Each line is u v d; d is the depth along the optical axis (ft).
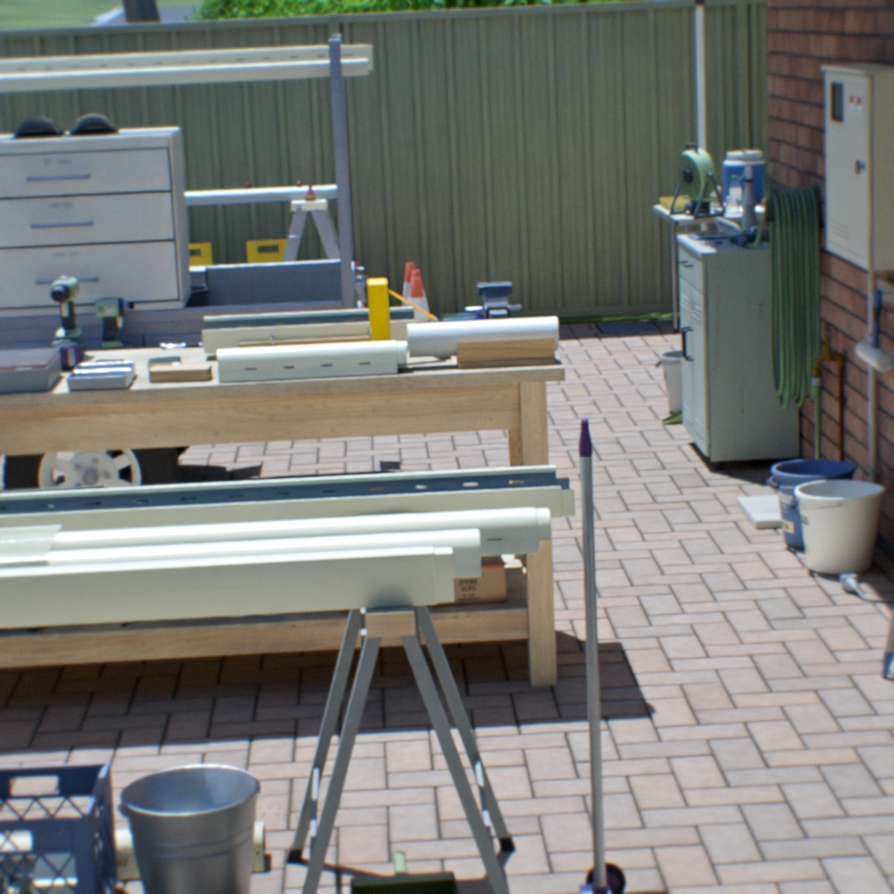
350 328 20.394
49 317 24.975
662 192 41.362
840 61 24.931
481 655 20.766
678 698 19.248
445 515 14.491
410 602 13.328
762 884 15.178
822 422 26.936
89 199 24.735
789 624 21.344
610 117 41.048
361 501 15.091
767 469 28.259
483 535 14.430
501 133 41.029
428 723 18.875
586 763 17.727
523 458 19.342
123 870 15.744
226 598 13.276
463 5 43.248
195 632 19.563
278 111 40.711
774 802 16.710
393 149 41.005
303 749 18.360
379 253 41.368
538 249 41.482
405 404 19.271
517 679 19.992
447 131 40.974
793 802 16.668
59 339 20.854
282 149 40.840
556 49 40.765
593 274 41.533
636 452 29.677
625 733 18.391
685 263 29.183
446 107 40.885
